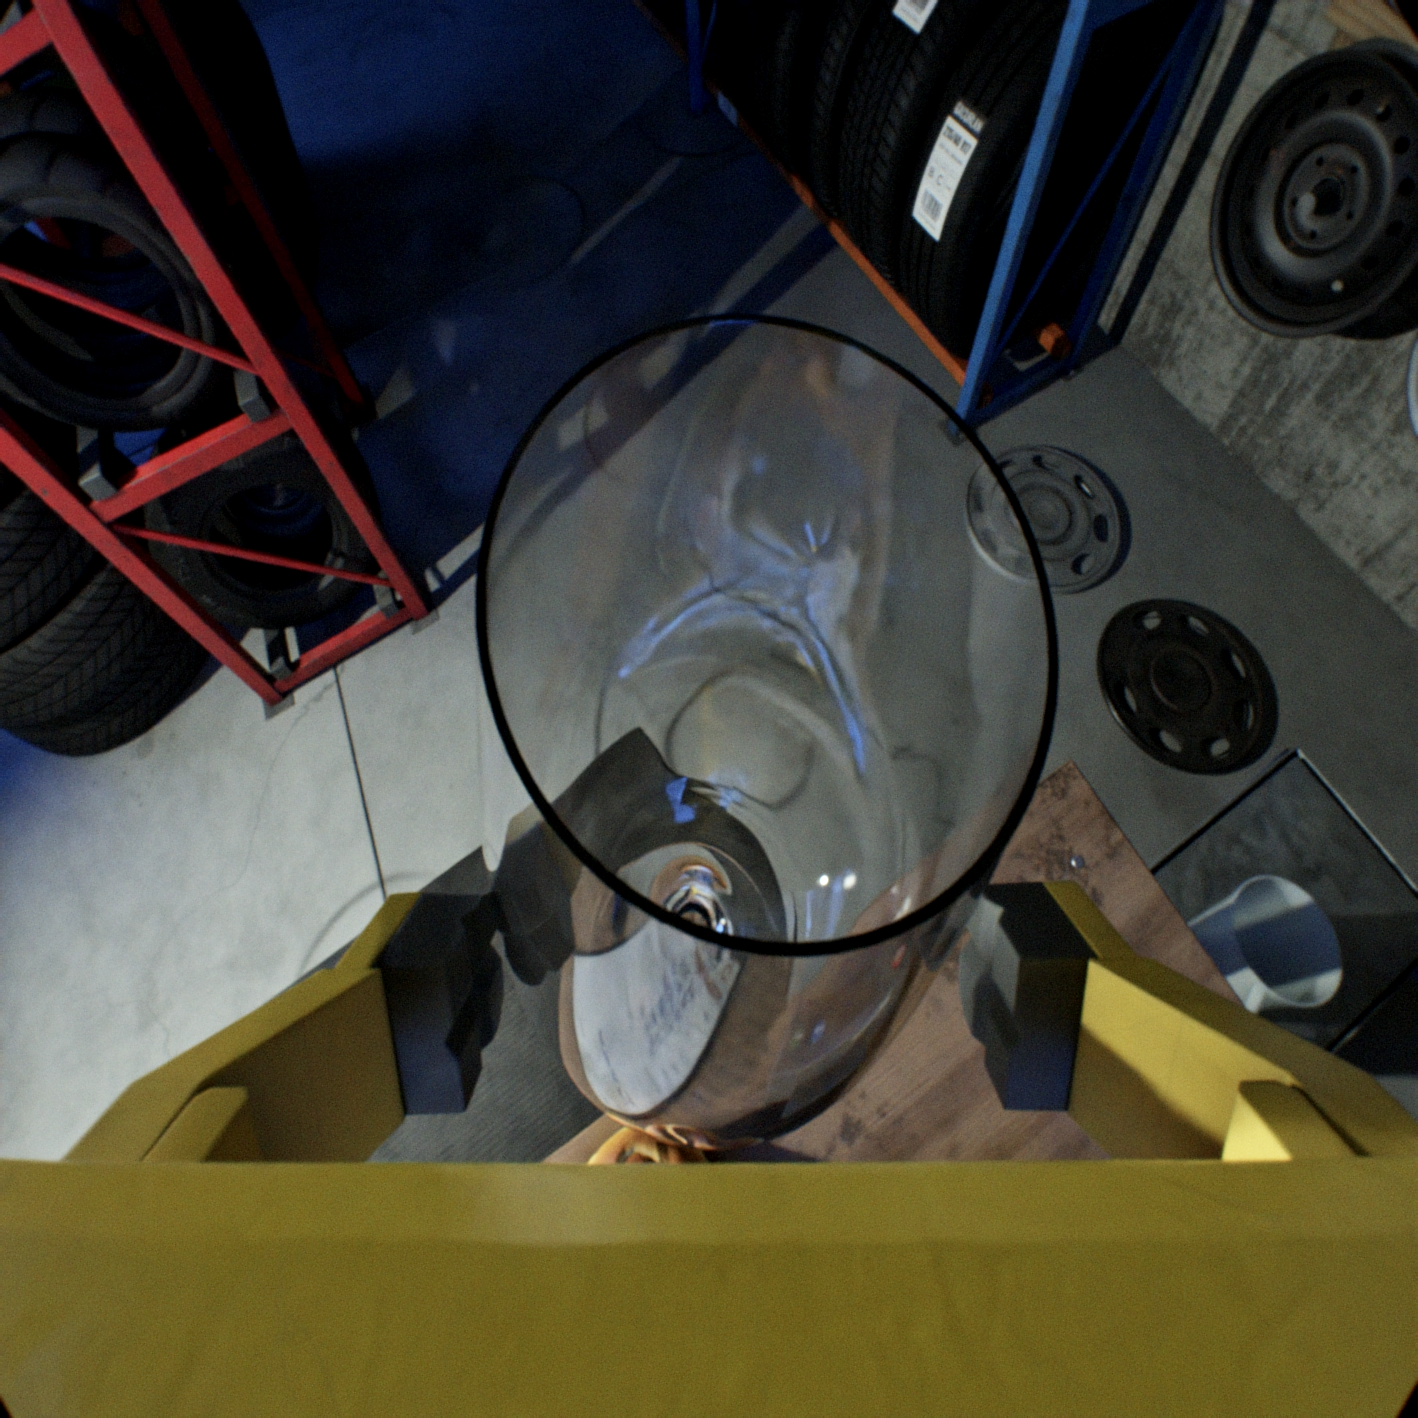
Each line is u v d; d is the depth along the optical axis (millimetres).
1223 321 1738
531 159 2636
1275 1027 65
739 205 2426
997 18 1421
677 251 2345
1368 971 832
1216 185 1425
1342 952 842
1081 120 1729
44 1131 1366
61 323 1243
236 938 1497
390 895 93
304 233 2027
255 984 1455
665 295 2256
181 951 1494
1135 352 1992
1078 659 1627
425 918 88
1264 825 910
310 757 1663
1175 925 523
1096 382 1975
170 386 1212
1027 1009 79
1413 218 1185
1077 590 1683
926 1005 513
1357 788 1460
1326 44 1350
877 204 1700
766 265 2283
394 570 1648
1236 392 1771
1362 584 1655
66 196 985
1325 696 1548
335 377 2018
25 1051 1431
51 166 960
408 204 2573
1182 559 1718
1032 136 1463
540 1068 1348
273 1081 69
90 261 1330
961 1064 495
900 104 1552
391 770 1634
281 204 1957
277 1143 70
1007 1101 82
